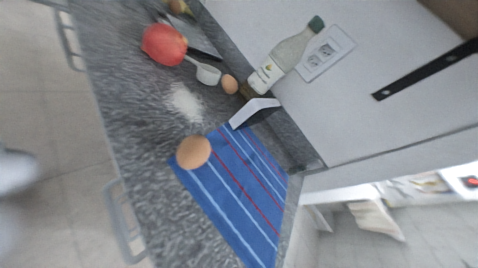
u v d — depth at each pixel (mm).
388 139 254
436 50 192
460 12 153
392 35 221
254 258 152
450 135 194
